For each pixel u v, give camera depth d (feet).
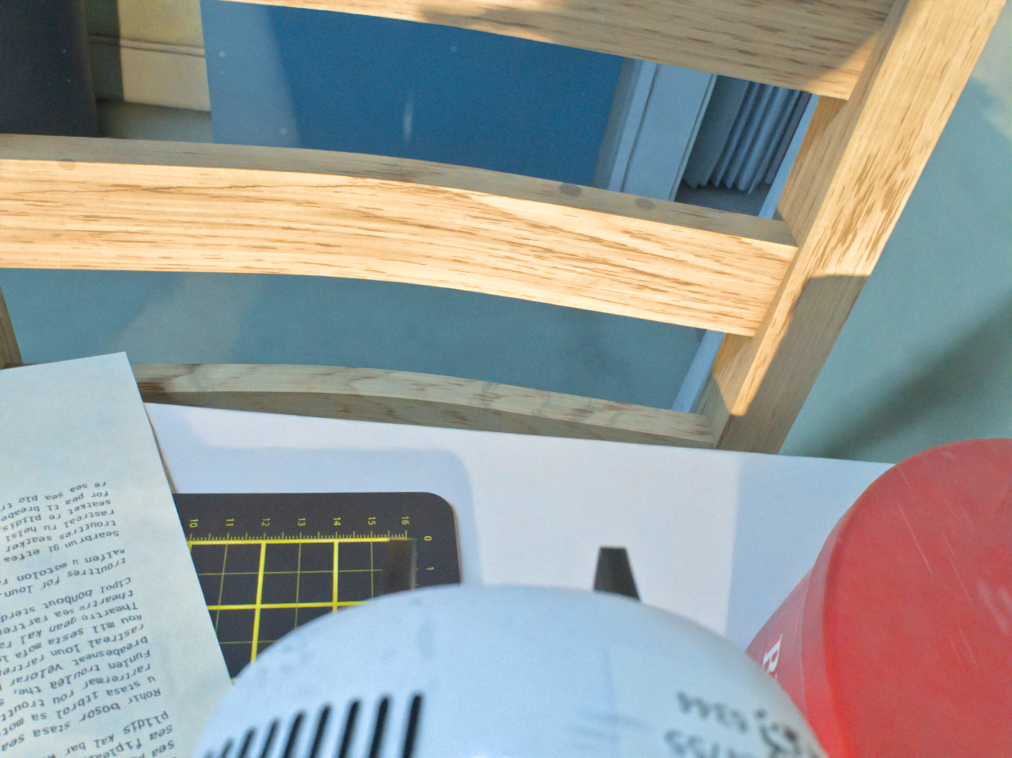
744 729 0.245
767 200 2.743
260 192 0.999
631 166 5.763
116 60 5.872
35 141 0.948
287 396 1.213
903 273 1.979
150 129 5.885
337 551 0.922
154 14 5.697
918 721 0.584
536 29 0.916
